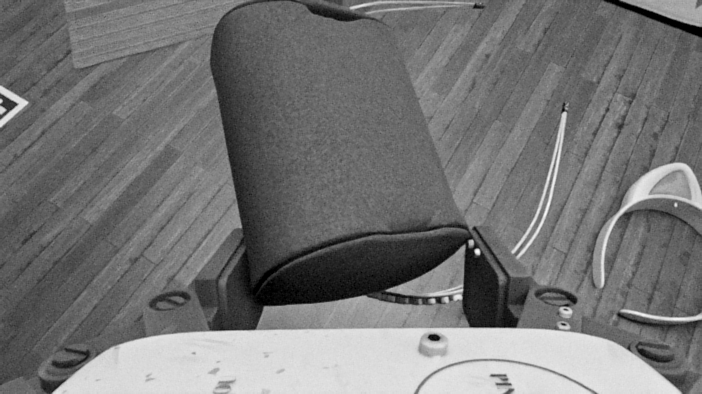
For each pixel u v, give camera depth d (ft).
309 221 0.380
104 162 1.679
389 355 0.238
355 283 0.423
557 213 1.609
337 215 0.383
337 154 0.407
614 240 1.566
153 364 0.236
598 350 0.249
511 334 0.264
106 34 1.945
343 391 0.206
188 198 1.618
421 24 2.000
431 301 0.585
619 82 1.870
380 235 0.387
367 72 0.476
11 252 1.524
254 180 0.414
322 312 1.448
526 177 1.671
